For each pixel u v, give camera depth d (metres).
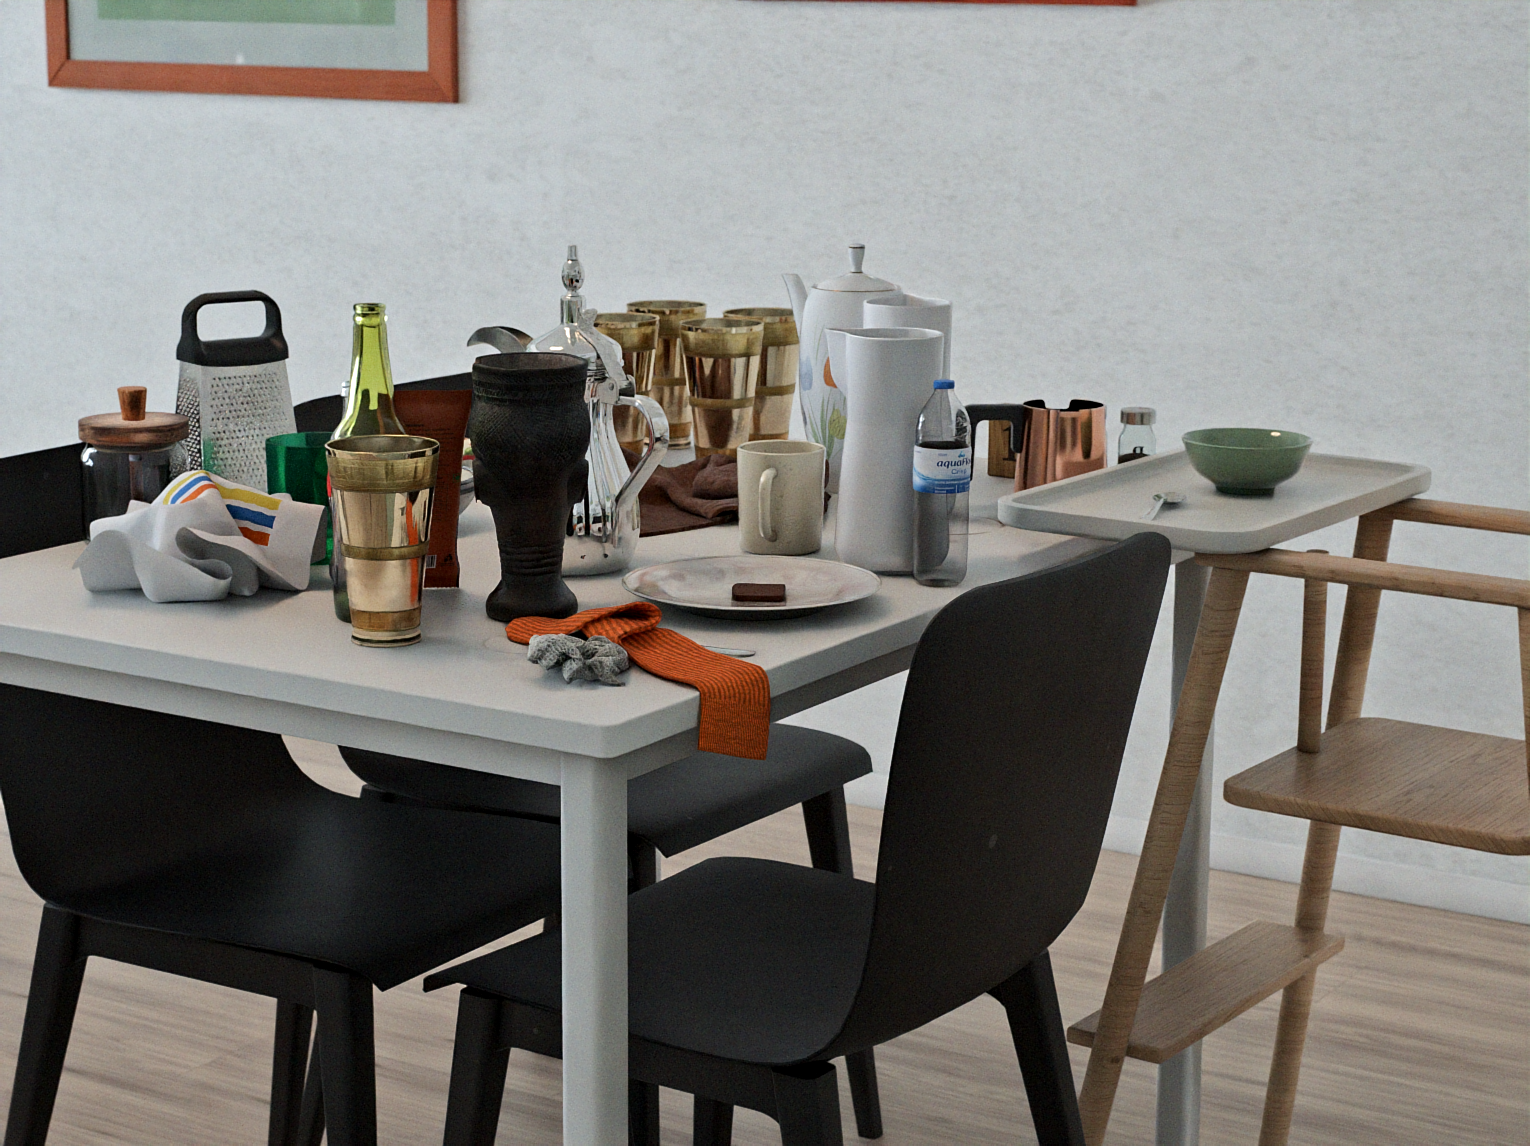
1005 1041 3.621
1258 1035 3.647
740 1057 2.333
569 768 2.183
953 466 2.566
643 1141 2.960
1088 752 2.433
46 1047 2.747
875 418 2.616
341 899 2.726
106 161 5.247
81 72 5.215
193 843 2.901
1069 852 2.466
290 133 5.014
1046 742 2.351
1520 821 2.574
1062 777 2.398
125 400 2.721
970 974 2.390
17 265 5.407
